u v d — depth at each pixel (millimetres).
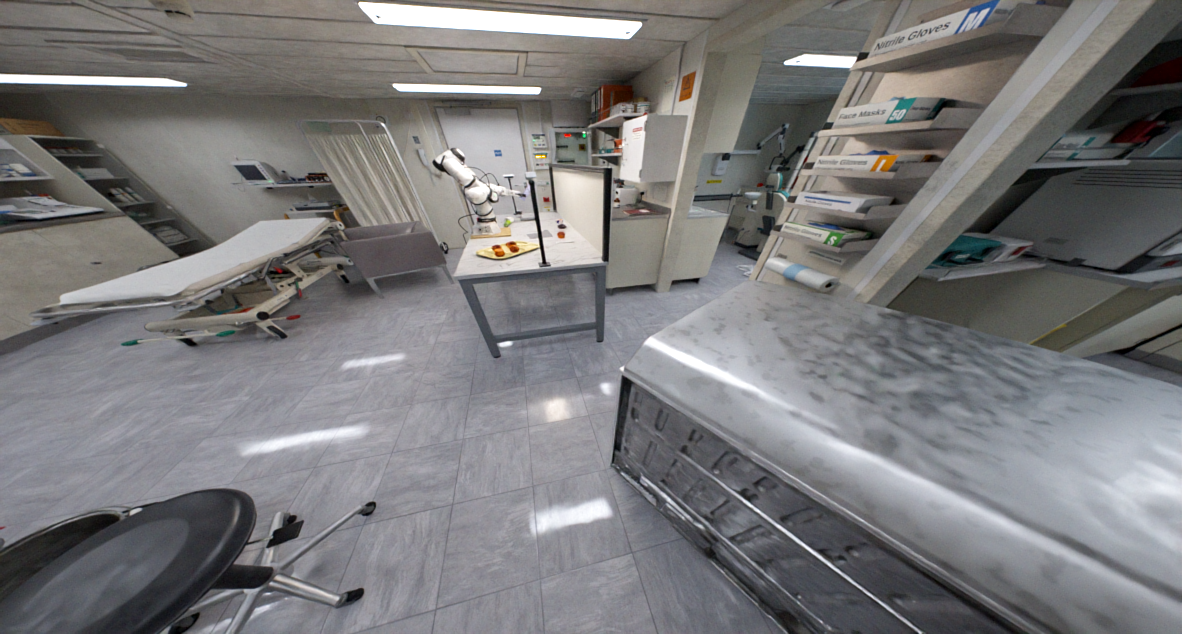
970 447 366
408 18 1202
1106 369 491
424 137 3059
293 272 2386
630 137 1911
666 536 929
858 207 834
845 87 898
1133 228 960
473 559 885
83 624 470
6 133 2178
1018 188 1184
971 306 1329
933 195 765
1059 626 261
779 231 1141
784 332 611
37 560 750
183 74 1932
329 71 1932
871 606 438
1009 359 519
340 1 1100
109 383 1639
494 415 1383
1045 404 426
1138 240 956
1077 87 549
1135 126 1048
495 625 759
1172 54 797
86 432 1338
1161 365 1597
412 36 1419
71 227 2296
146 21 1236
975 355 530
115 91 2325
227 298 2155
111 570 534
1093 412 411
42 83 2069
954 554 304
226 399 1510
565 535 937
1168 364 1579
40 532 749
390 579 846
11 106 2343
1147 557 265
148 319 2321
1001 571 286
